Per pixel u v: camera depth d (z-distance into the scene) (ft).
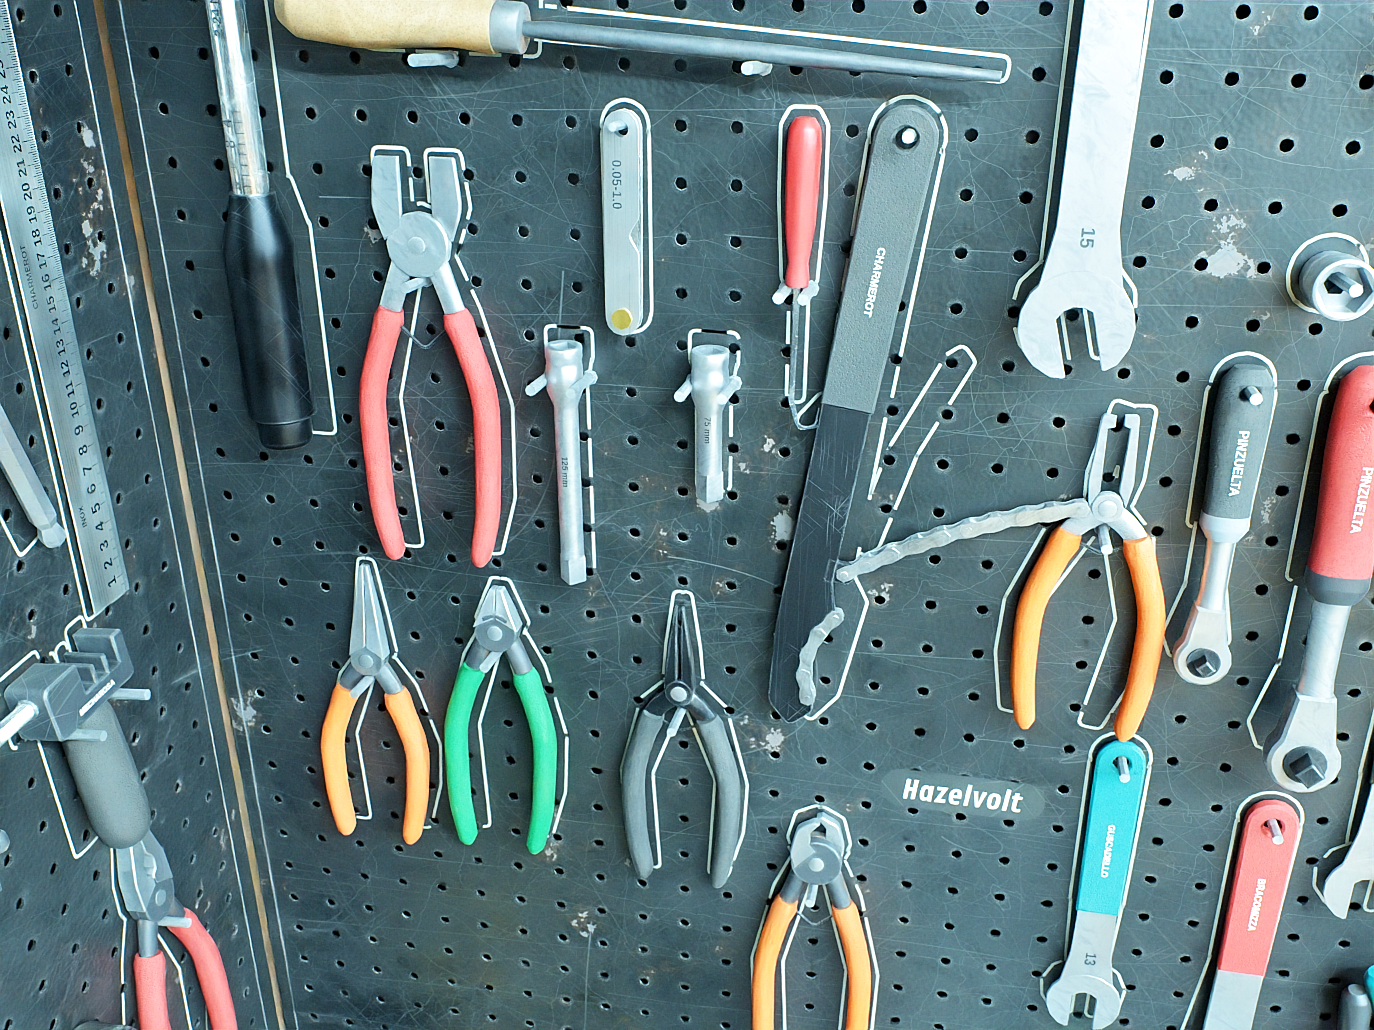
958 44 1.780
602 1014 2.677
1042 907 2.346
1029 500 2.031
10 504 1.909
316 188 2.054
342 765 2.470
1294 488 1.940
